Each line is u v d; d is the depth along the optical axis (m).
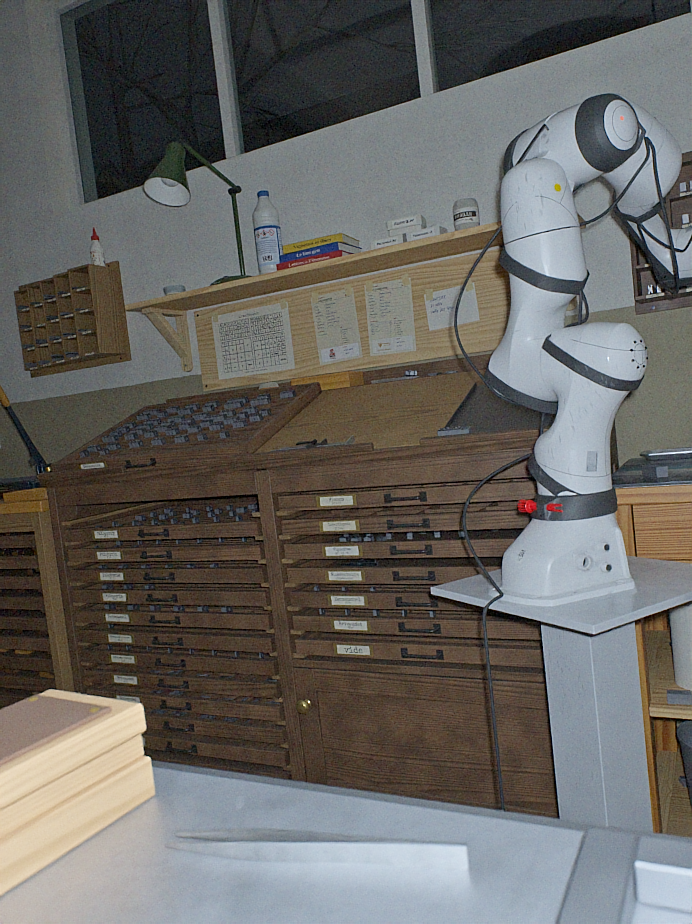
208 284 2.513
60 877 0.343
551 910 0.284
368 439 1.708
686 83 1.819
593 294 1.968
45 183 2.793
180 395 2.617
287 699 1.831
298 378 2.226
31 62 2.759
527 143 1.140
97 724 0.383
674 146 1.181
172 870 0.338
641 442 1.955
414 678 1.669
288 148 2.323
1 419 3.041
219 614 1.903
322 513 1.934
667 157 1.174
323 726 1.801
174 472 1.893
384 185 2.195
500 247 2.063
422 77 2.201
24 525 2.187
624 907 0.260
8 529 2.220
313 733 1.808
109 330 2.627
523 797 1.592
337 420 1.892
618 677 1.136
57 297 2.676
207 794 0.405
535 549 1.092
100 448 2.183
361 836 0.331
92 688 2.155
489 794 1.626
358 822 0.360
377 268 2.190
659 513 1.418
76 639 2.149
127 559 2.024
